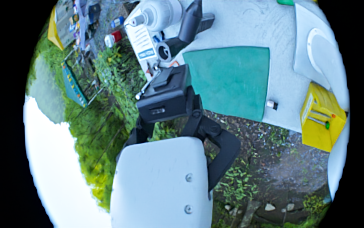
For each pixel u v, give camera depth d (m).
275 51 0.207
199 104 0.115
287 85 0.235
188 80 0.156
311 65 0.115
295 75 0.193
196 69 0.442
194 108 0.114
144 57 0.595
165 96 0.113
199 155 0.069
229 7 0.207
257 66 0.277
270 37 0.192
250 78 0.324
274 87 0.279
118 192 0.067
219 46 0.323
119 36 1.648
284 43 0.168
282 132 1.004
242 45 0.271
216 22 0.267
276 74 0.248
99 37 2.295
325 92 0.090
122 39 1.666
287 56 0.184
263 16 0.164
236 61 0.318
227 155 0.073
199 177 0.060
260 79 0.295
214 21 0.268
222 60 0.347
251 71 0.305
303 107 0.207
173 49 0.257
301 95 0.204
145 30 0.436
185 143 0.078
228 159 0.071
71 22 0.580
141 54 0.590
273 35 0.180
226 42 0.298
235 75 0.357
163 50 0.284
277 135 1.132
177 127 2.974
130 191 0.063
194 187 0.056
